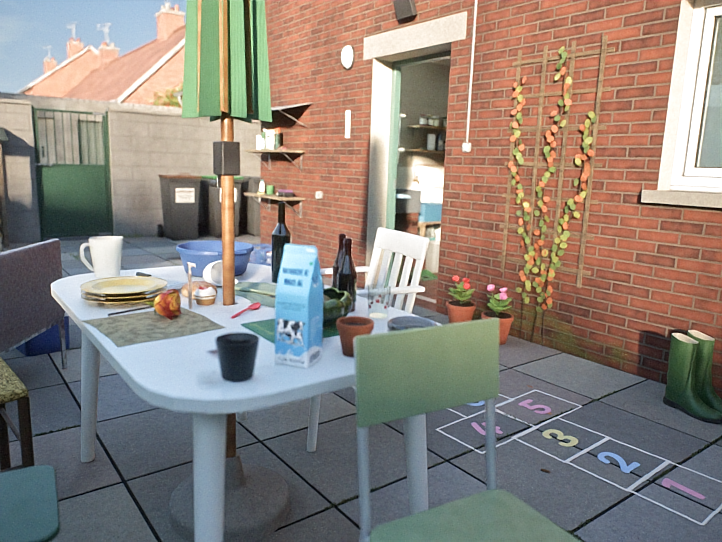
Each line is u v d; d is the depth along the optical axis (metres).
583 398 2.936
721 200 2.826
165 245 7.674
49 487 1.221
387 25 4.788
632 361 3.315
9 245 7.244
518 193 3.816
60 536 1.738
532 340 3.869
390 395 1.116
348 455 2.279
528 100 3.735
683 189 3.142
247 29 1.594
